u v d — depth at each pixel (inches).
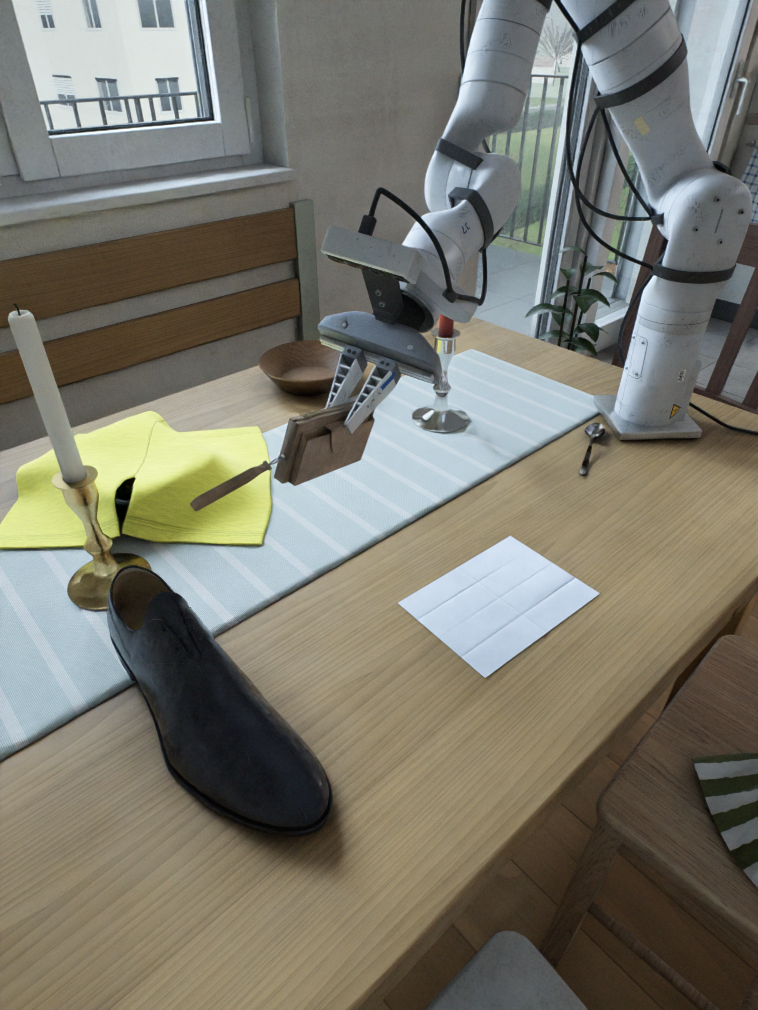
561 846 47.62
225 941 16.94
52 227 50.09
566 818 49.29
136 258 54.33
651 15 26.56
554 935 39.90
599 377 44.03
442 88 68.87
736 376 111.21
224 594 27.25
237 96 58.10
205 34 54.81
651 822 31.03
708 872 29.20
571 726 22.04
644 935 42.97
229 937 17.01
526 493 33.11
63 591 27.52
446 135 27.05
